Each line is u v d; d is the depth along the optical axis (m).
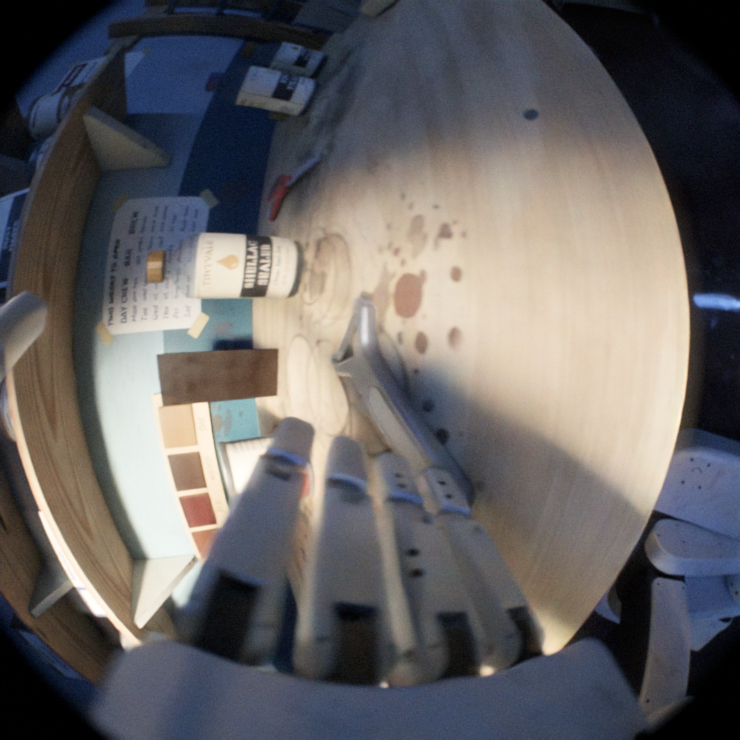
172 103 0.282
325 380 0.252
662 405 0.056
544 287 0.091
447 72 0.097
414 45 0.107
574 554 0.078
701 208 0.264
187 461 0.442
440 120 0.114
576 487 0.083
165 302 0.408
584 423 0.082
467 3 0.052
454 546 0.067
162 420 0.409
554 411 0.092
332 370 0.239
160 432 0.413
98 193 0.257
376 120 0.160
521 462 0.105
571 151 0.065
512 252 0.101
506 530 0.109
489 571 0.054
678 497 0.253
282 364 0.360
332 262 0.228
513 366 0.107
